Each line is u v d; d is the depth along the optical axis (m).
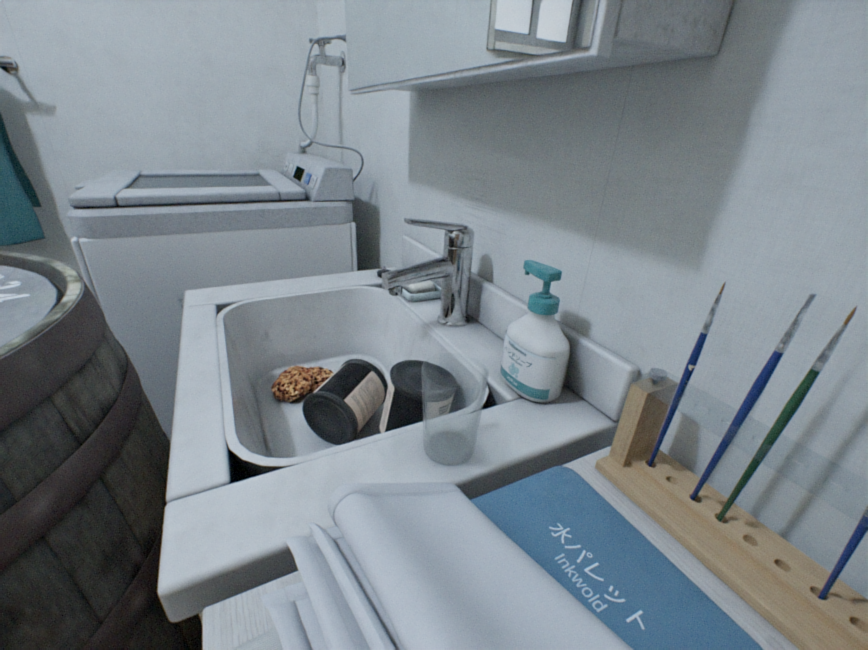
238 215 0.863
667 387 0.348
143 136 1.168
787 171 0.290
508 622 0.180
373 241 1.117
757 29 0.292
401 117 0.833
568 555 0.278
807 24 0.268
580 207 0.461
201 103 1.195
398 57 0.515
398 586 0.181
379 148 0.967
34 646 0.344
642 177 0.388
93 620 0.393
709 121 0.329
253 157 1.310
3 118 1.033
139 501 0.460
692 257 0.359
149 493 0.482
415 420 0.505
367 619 0.179
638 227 0.401
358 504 0.240
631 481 0.358
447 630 0.159
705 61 0.325
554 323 0.455
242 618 0.257
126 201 0.786
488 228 0.626
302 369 0.704
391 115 0.875
